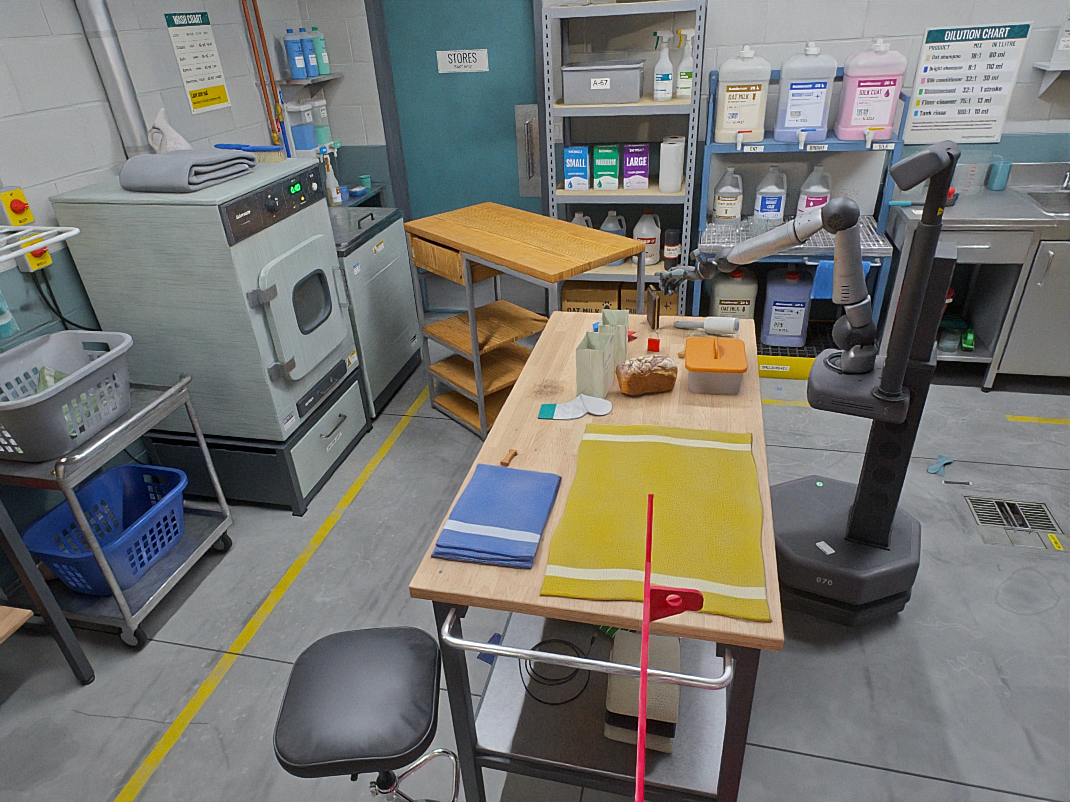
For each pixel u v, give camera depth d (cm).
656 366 191.2
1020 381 360.3
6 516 194.6
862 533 225.9
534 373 211.4
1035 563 250.2
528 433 182.2
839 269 194.4
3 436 205.1
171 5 303.5
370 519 291.0
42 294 250.8
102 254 251.8
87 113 266.8
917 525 233.4
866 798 181.9
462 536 145.2
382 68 399.6
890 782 185.2
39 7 246.2
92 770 200.6
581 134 392.4
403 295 378.3
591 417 187.5
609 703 159.4
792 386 368.4
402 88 412.7
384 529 284.9
